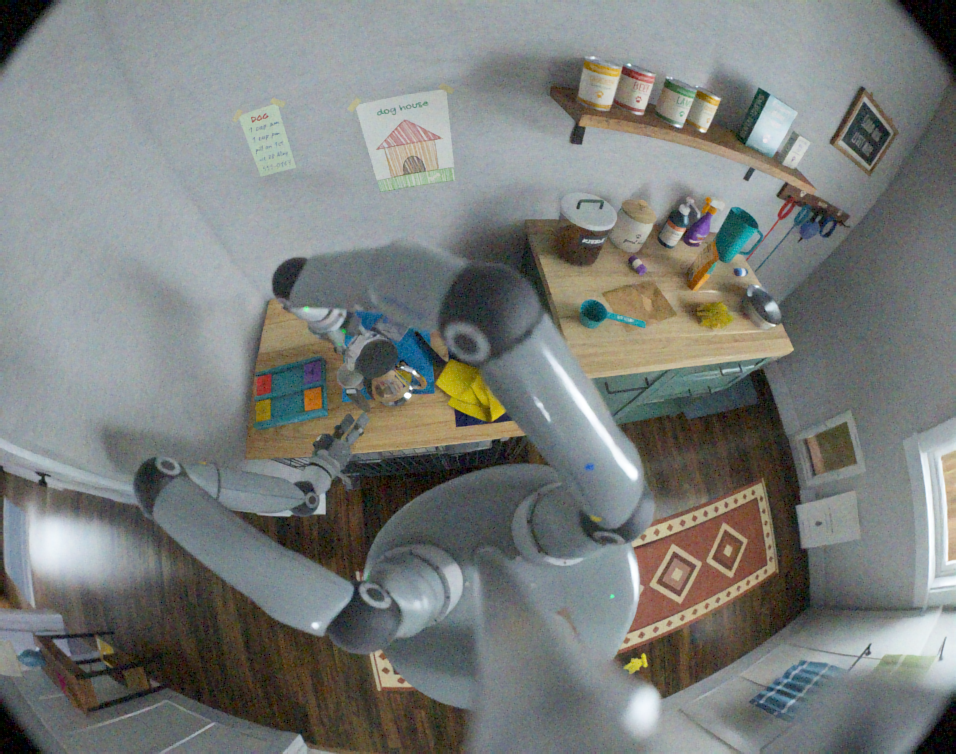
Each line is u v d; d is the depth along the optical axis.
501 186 0.845
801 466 1.446
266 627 1.160
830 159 0.537
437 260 0.266
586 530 0.431
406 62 0.470
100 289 0.356
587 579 0.521
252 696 0.953
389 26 0.378
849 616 0.696
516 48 0.458
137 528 1.269
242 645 1.091
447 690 0.431
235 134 0.508
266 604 0.280
